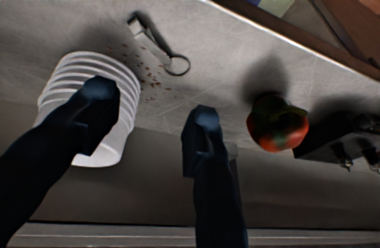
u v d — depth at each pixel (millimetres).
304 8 506
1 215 57
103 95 103
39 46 196
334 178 489
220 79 236
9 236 64
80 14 167
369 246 402
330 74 227
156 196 292
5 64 217
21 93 262
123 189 278
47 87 184
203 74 229
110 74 197
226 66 218
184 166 113
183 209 298
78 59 194
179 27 177
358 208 467
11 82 243
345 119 283
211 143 106
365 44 416
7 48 199
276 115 224
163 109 292
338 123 292
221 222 73
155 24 175
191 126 115
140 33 166
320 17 461
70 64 196
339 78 232
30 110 282
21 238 194
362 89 249
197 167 104
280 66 217
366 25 568
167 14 167
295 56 204
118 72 209
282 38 187
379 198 524
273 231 313
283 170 430
